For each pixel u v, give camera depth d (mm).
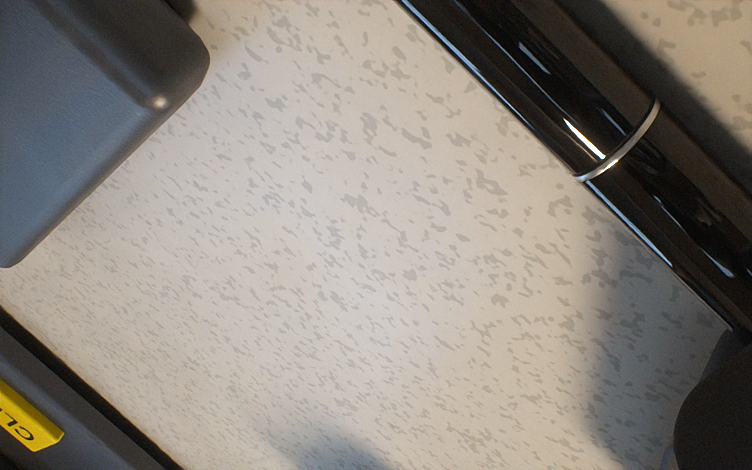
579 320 158
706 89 111
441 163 148
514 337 173
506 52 106
